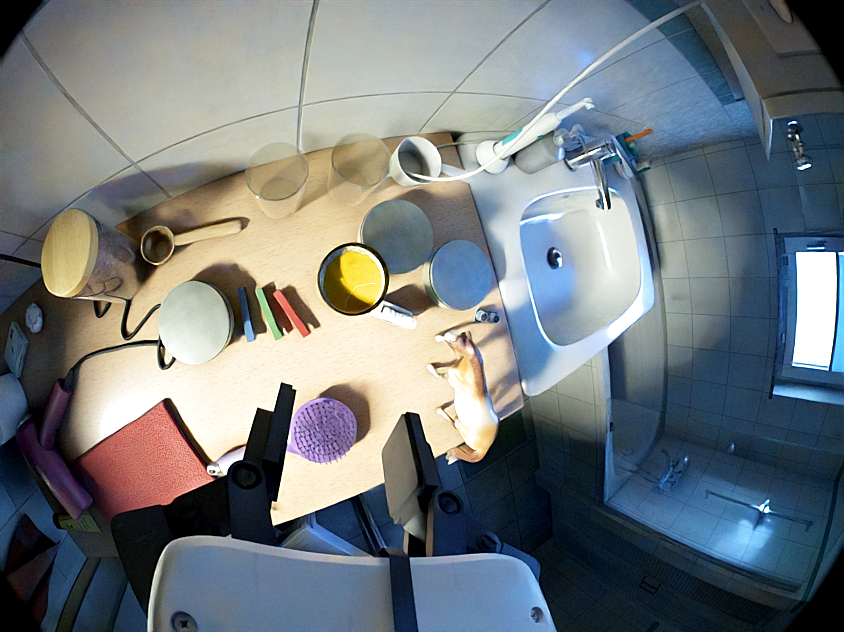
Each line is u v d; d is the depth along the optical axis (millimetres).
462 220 487
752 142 552
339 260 285
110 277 257
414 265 424
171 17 77
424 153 431
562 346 592
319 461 380
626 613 957
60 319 243
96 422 273
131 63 90
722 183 803
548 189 560
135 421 298
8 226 87
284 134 315
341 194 413
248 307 369
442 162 469
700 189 932
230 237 359
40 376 217
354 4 143
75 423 252
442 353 484
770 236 639
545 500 1854
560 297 761
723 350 1031
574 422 1377
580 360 614
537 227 722
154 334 321
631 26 169
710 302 1065
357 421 438
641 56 231
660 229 1239
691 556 652
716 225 917
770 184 549
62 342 246
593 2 144
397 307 416
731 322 960
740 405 937
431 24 188
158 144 201
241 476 72
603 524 1216
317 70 217
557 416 1496
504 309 530
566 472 1531
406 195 449
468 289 457
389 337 450
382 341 447
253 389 380
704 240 1009
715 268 991
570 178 587
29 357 203
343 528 1315
